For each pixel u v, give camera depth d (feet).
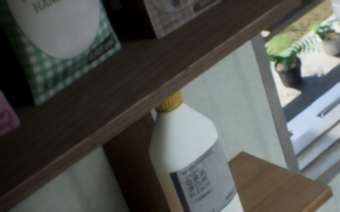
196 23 3.374
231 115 4.335
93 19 3.138
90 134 2.898
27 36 2.998
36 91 3.138
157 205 4.153
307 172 5.007
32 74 3.092
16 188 2.754
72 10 3.050
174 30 3.376
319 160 5.069
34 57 3.050
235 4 3.418
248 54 4.300
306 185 4.050
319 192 3.982
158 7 3.304
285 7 3.340
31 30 2.990
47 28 3.016
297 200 3.978
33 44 3.020
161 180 3.673
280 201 4.006
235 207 3.884
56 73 3.137
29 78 3.106
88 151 2.902
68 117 3.036
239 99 4.342
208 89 4.184
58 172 2.844
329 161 5.035
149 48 3.307
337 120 5.321
